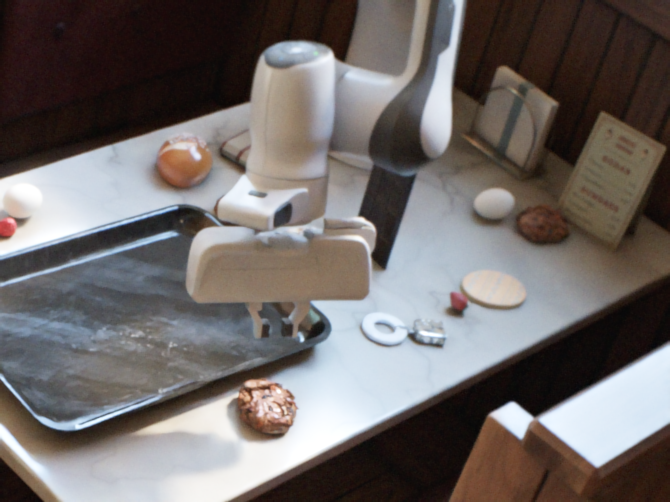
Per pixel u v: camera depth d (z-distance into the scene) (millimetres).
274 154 1617
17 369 1774
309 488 2824
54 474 1667
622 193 2137
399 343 1932
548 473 1087
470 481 1145
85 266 1934
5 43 2374
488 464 1125
